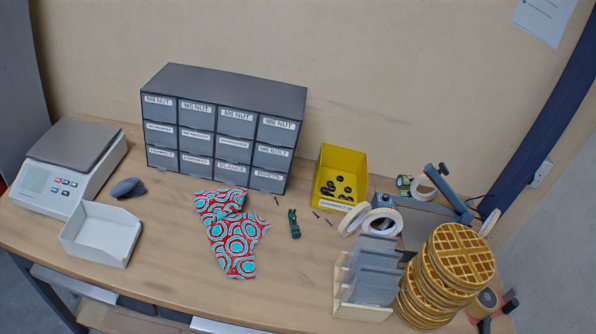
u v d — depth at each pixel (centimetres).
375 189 108.4
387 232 91.0
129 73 100.4
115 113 112.1
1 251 143.4
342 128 108.1
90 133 86.6
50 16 85.3
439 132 104.3
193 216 86.1
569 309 87.7
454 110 97.9
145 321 125.6
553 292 98.9
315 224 92.6
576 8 65.7
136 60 97.0
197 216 86.4
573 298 87.4
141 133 107.2
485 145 104.9
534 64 81.7
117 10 85.1
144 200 86.4
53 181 74.8
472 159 109.7
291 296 74.6
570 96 76.4
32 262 74.5
